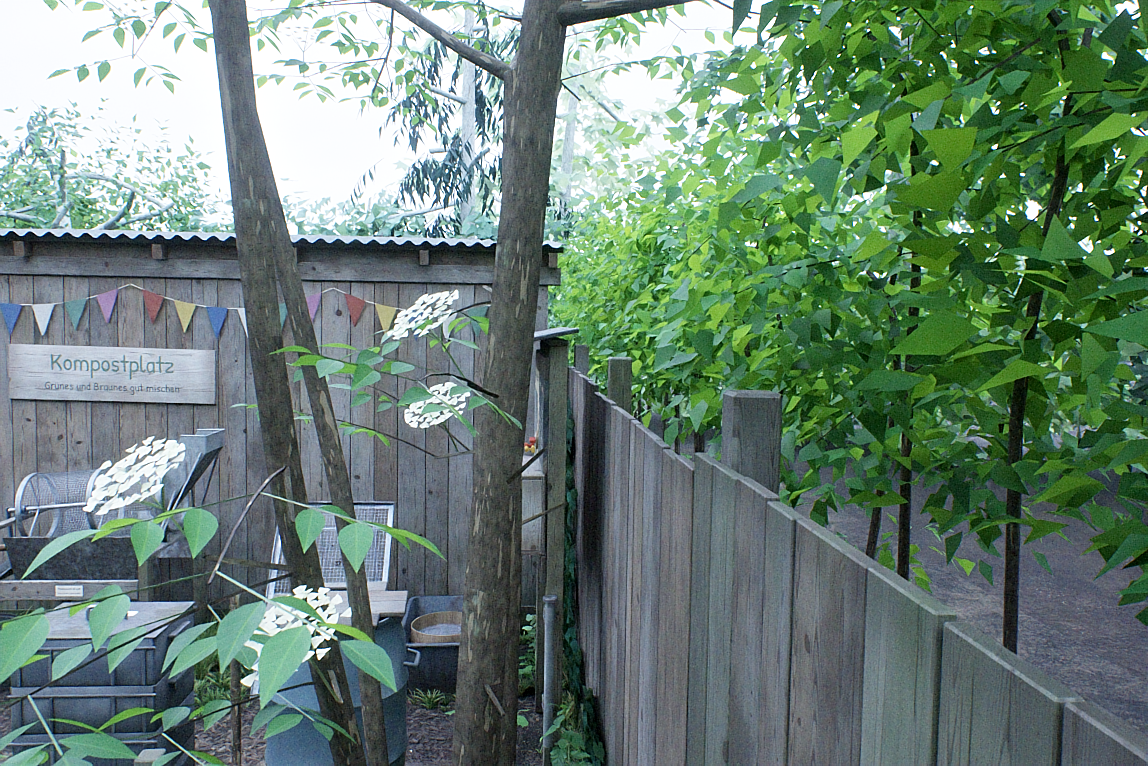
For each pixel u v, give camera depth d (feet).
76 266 15.114
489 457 4.887
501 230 4.907
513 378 4.873
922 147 4.918
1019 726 1.845
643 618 6.989
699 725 4.867
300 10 7.339
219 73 3.320
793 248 10.731
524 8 4.889
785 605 3.378
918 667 2.280
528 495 9.677
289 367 15.545
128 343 15.316
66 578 13.329
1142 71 5.288
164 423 15.452
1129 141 6.726
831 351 6.189
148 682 7.849
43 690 7.787
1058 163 6.318
